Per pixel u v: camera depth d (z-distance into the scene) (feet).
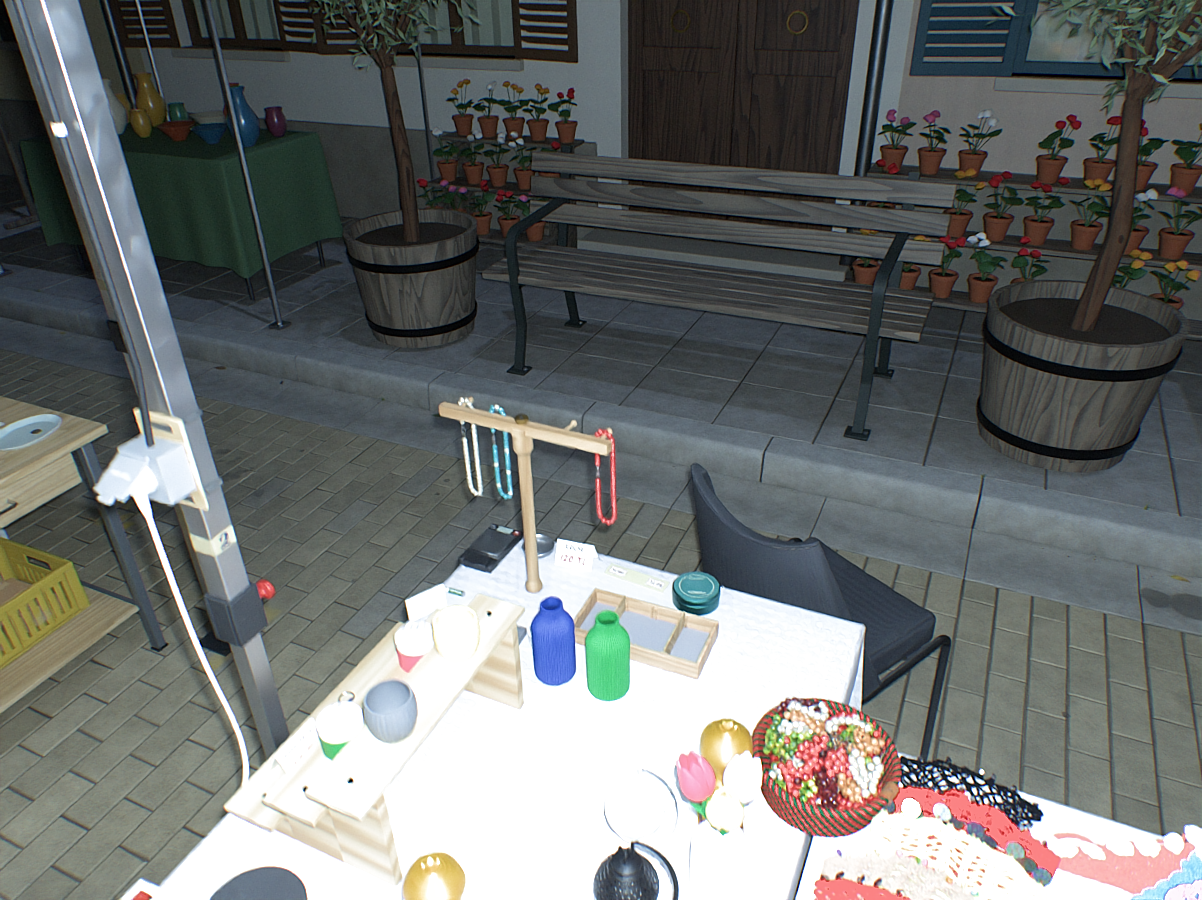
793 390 12.071
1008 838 3.789
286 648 8.523
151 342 3.287
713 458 10.992
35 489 7.025
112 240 3.082
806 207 11.463
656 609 5.053
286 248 15.635
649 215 12.397
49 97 2.816
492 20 17.037
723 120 15.690
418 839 3.931
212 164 14.152
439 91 17.482
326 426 12.358
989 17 12.984
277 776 4.005
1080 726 7.456
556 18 15.552
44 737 7.650
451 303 13.234
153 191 14.999
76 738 7.629
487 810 4.051
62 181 15.889
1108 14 12.921
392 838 3.617
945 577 9.176
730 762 3.302
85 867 6.569
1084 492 9.760
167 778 7.244
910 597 8.923
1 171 24.400
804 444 10.810
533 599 5.313
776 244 11.766
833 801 3.803
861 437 10.836
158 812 6.964
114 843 6.737
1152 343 9.046
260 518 10.434
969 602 8.839
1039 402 9.676
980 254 12.452
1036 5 12.912
